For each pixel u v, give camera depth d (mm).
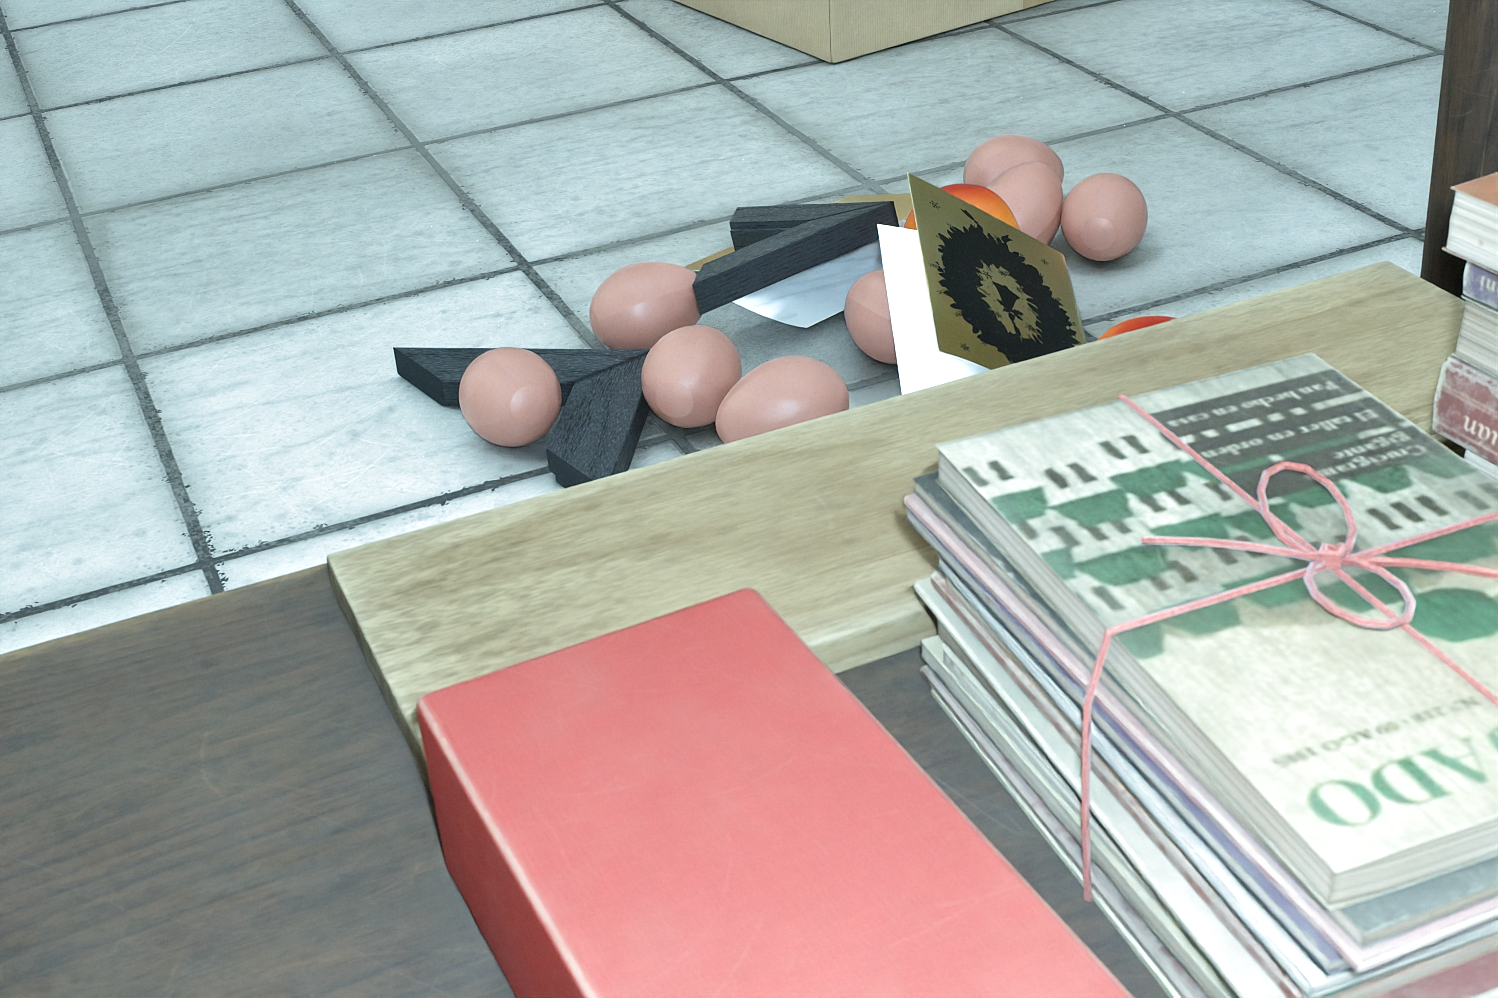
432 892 546
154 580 1019
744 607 546
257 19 1906
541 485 1082
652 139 1548
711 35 1775
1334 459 546
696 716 503
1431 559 500
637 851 459
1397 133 1469
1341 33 1681
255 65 1777
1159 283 1263
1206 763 449
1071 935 428
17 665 655
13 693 641
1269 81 1585
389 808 579
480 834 483
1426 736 439
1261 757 436
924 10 1715
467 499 1073
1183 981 491
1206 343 776
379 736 610
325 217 1445
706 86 1652
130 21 1927
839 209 1253
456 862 530
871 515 677
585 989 423
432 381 1167
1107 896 519
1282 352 765
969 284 1108
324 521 1062
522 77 1702
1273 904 427
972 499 551
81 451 1148
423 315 1285
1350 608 484
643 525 680
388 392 1191
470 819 490
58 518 1081
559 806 475
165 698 634
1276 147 1458
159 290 1346
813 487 695
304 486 1096
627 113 1605
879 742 490
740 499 691
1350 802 421
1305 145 1458
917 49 1706
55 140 1631
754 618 541
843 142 1518
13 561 1044
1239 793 437
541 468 1099
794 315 1250
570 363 1164
